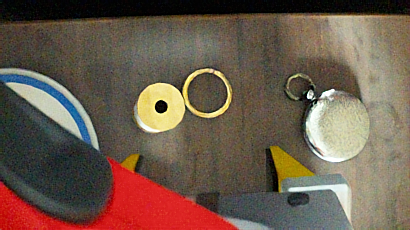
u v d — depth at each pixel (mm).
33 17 576
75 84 374
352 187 407
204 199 151
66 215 68
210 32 394
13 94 85
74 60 375
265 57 401
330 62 410
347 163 407
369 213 408
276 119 399
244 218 153
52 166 78
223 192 388
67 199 69
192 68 390
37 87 356
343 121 397
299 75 402
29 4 524
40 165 77
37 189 67
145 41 385
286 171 204
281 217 152
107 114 377
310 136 393
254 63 399
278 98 400
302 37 407
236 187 390
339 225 145
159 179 381
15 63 368
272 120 398
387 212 411
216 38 395
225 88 394
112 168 88
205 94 391
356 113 399
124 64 382
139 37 385
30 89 356
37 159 77
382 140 414
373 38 418
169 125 342
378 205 410
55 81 356
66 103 358
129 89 381
